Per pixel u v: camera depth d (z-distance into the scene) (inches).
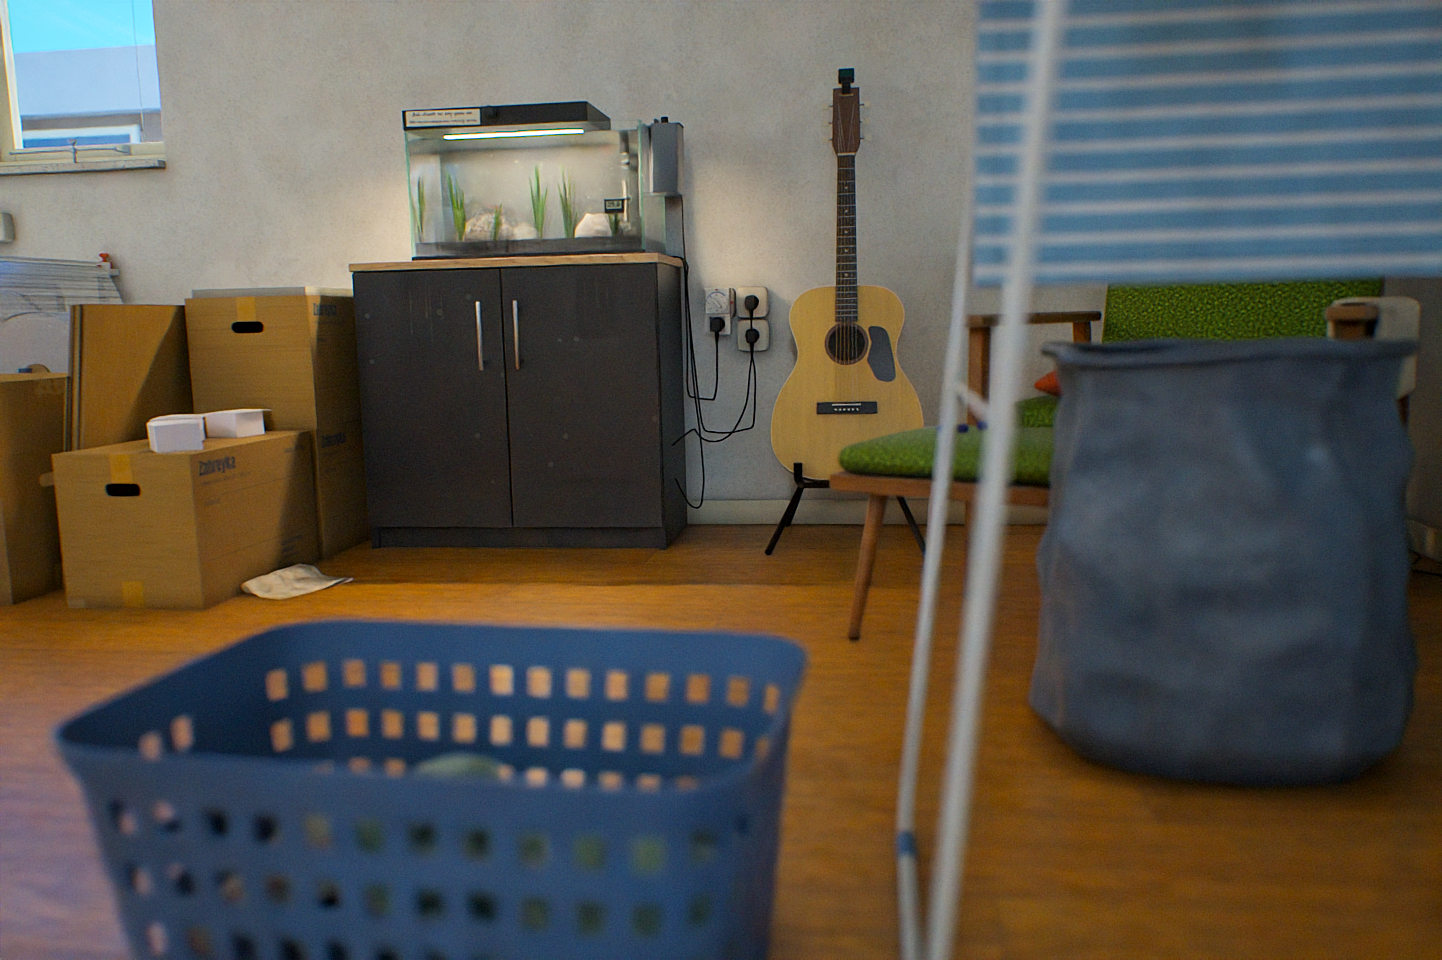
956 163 119.02
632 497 113.29
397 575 105.75
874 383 112.86
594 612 90.61
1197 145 44.54
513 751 46.89
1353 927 42.31
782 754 39.54
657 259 109.68
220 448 96.59
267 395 112.07
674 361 119.60
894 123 119.31
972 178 47.14
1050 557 60.85
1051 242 45.90
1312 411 51.53
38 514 100.86
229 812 33.60
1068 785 55.52
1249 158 44.49
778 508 126.36
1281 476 51.57
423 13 124.48
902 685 71.02
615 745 62.20
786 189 121.82
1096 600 55.15
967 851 49.00
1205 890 45.24
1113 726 55.47
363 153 127.67
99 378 101.36
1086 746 57.15
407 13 124.72
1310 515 51.27
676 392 120.74
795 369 114.12
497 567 108.14
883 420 112.35
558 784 30.69
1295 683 52.42
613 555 112.33
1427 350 103.69
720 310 121.34
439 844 32.34
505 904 32.38
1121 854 48.39
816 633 83.08
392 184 127.73
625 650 45.91
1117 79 44.71
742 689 71.01
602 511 113.93
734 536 120.52
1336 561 51.13
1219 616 52.96
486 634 47.24
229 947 34.87
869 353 113.21
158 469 93.15
